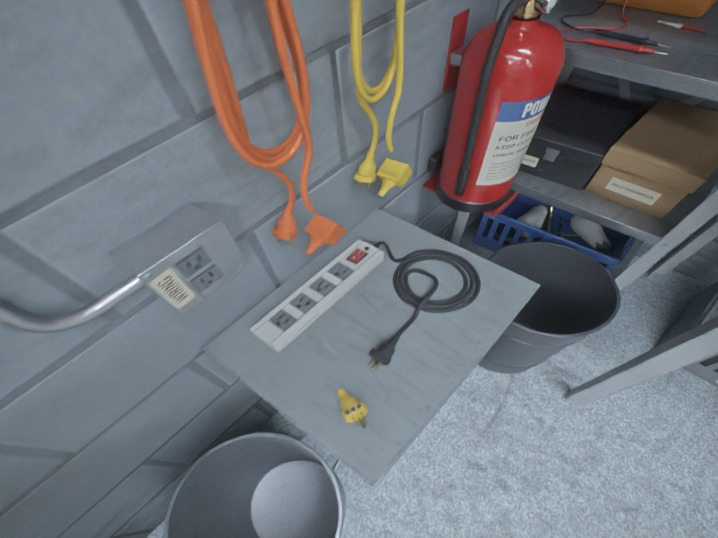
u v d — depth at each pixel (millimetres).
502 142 678
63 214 351
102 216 380
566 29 727
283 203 576
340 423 559
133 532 914
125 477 728
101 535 798
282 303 649
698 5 703
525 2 519
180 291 442
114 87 319
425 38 582
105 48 299
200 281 454
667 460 1024
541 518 967
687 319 1157
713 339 638
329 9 425
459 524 970
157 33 318
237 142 364
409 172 650
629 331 1241
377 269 714
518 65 561
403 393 578
